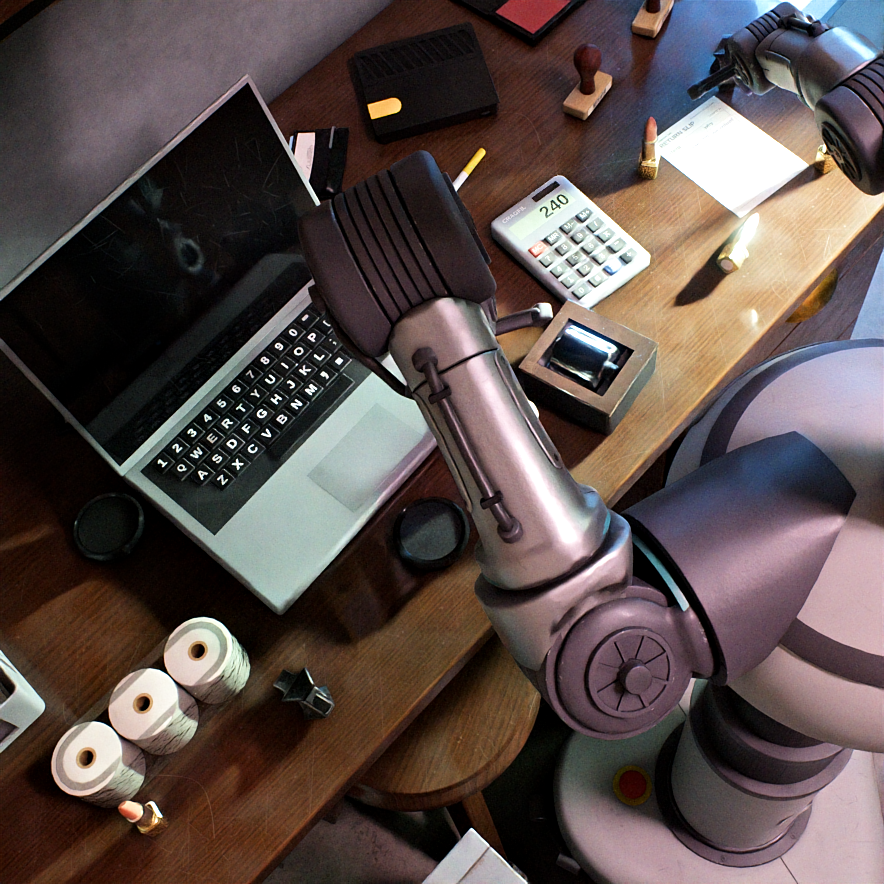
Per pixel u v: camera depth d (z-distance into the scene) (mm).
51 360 972
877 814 1308
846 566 578
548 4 1301
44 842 932
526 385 1058
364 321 547
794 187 1150
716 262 1104
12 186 1120
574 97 1223
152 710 913
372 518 1034
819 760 916
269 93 1312
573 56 1185
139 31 1124
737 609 575
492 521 568
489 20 1320
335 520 1020
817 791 1011
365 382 1085
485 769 1204
